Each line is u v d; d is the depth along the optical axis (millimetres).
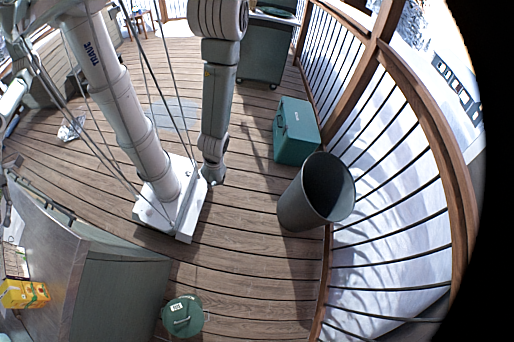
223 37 239
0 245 172
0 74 1564
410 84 271
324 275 732
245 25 232
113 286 368
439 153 153
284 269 906
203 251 1030
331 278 756
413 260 365
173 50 2397
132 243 988
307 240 974
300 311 733
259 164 1305
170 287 922
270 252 978
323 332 558
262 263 949
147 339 645
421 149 726
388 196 638
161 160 695
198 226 1117
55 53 1567
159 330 766
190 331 592
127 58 2472
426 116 209
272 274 903
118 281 394
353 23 549
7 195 205
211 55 276
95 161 1458
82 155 1514
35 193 853
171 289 915
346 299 561
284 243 993
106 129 1651
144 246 1067
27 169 1521
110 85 243
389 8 236
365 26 456
